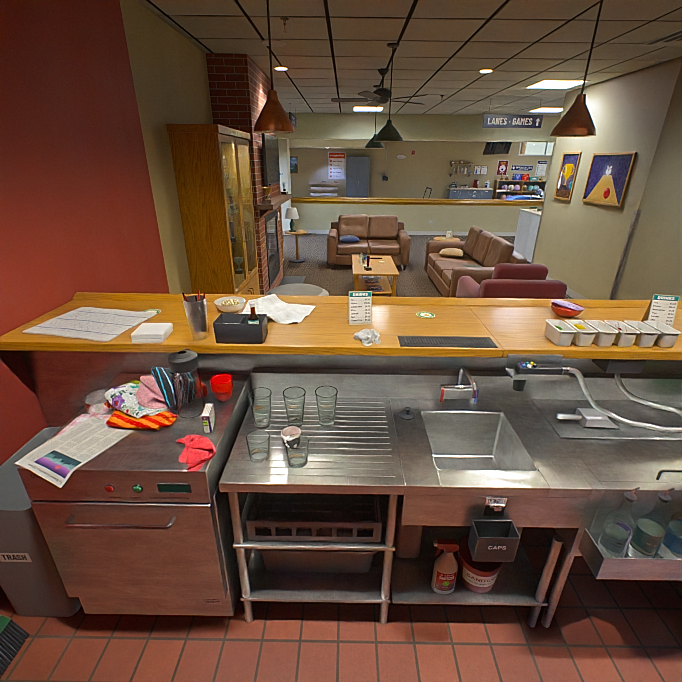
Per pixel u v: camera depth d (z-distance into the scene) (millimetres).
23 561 1526
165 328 1684
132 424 1440
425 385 1789
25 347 1641
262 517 1582
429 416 1732
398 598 1604
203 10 2903
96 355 1801
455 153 14987
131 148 2691
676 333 1617
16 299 1768
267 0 1917
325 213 10472
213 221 3517
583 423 1612
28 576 1564
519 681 1486
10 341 1636
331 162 15142
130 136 2676
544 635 1633
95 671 1500
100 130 2351
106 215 2422
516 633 1638
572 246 5803
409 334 1752
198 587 1480
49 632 1621
